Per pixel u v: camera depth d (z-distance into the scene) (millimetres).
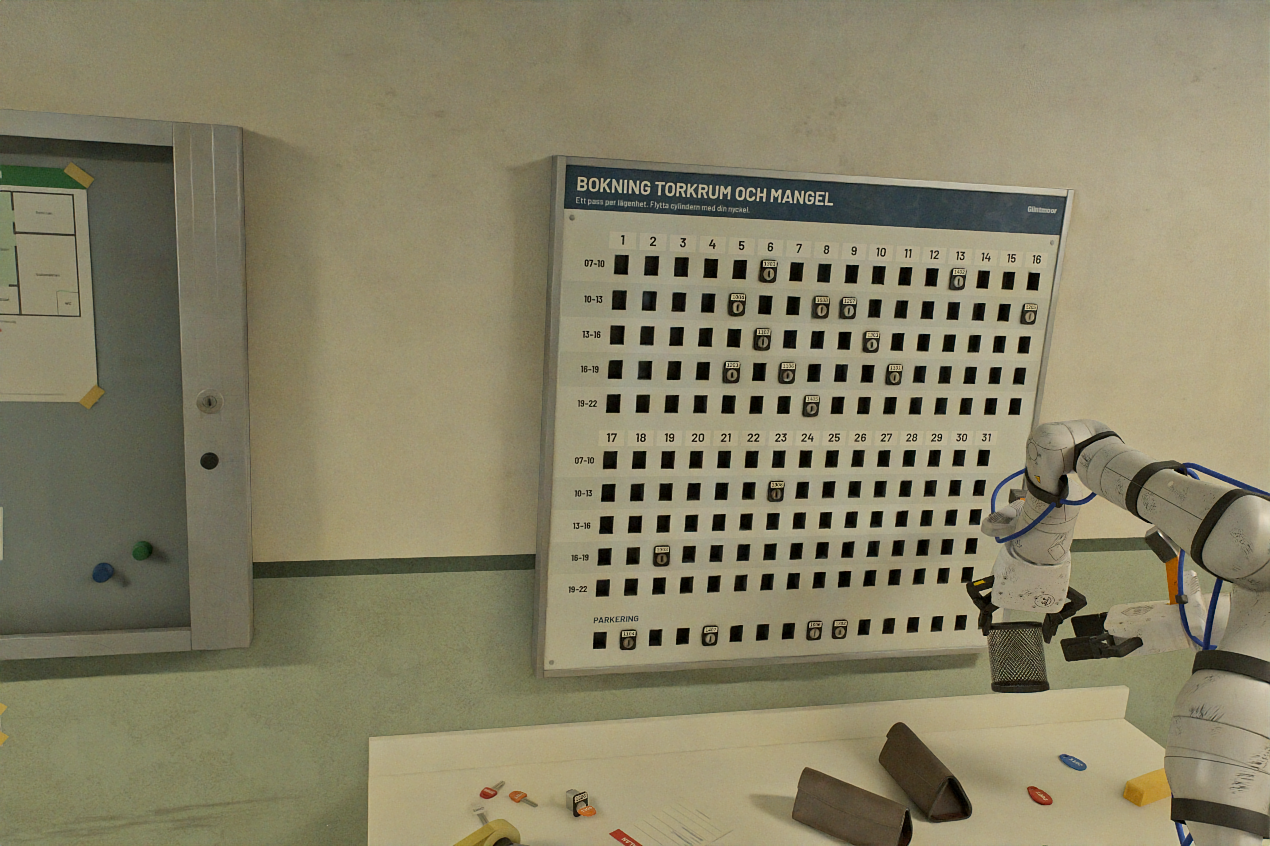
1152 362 1769
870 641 1708
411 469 1503
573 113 1443
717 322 1517
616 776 1624
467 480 1527
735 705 1726
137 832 1529
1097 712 1895
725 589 1621
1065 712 1877
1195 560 1072
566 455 1508
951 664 1812
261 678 1521
